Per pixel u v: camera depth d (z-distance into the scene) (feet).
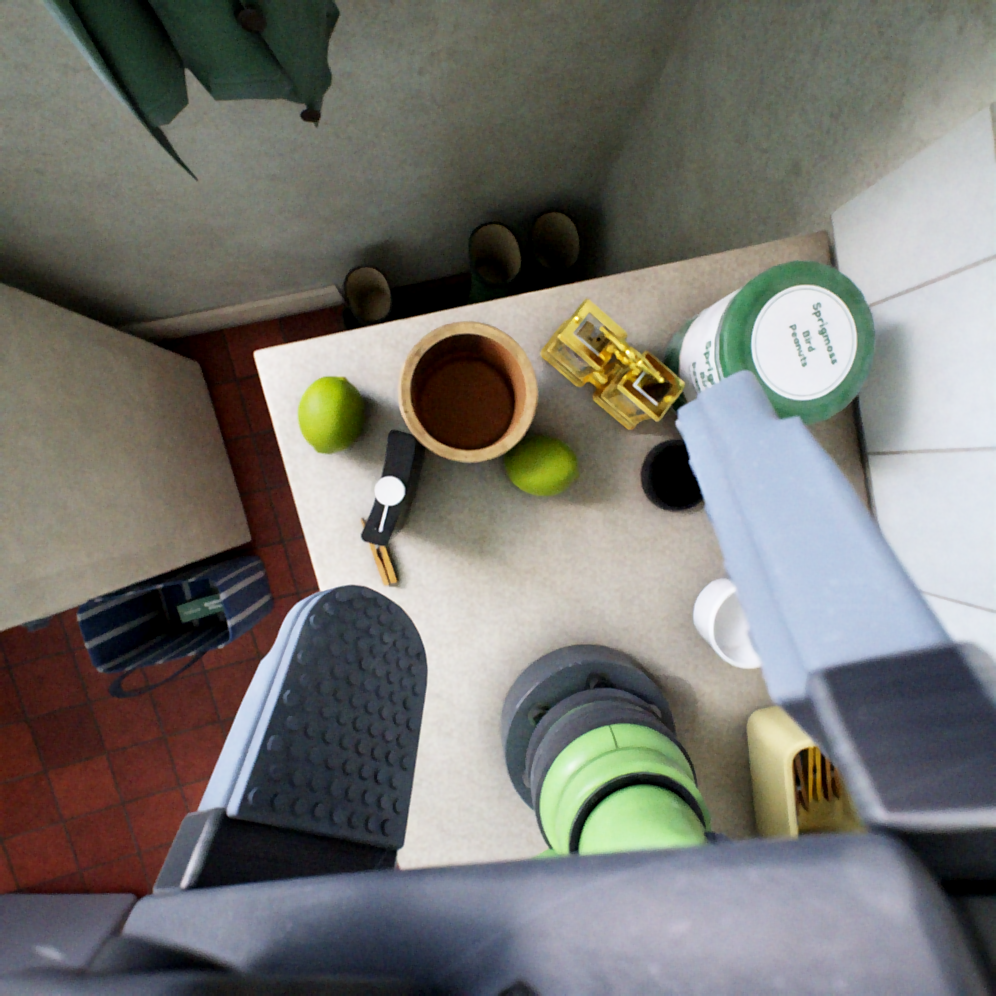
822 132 1.697
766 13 1.818
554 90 2.439
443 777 1.724
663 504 1.687
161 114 1.248
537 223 3.418
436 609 1.673
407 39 1.973
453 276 4.462
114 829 4.533
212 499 3.835
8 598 2.040
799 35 1.706
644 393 1.422
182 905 0.206
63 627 4.348
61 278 3.078
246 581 4.052
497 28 2.022
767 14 1.814
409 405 1.310
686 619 1.774
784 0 1.735
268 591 4.445
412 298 4.406
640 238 3.133
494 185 3.145
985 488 1.423
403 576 1.652
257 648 4.539
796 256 1.710
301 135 2.337
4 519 2.112
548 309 1.633
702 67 2.207
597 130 2.837
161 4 1.060
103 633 3.709
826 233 1.716
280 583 4.515
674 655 1.780
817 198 1.772
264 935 0.169
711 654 1.795
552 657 1.673
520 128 2.656
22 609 2.086
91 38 1.060
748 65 1.949
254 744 0.288
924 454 1.573
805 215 1.839
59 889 4.525
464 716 1.714
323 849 0.299
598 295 1.647
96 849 4.531
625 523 1.720
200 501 3.654
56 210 2.484
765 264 1.700
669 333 1.683
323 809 0.297
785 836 1.638
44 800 4.449
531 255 3.387
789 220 1.918
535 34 2.094
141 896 4.608
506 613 1.700
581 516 1.701
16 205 2.397
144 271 3.196
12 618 2.036
